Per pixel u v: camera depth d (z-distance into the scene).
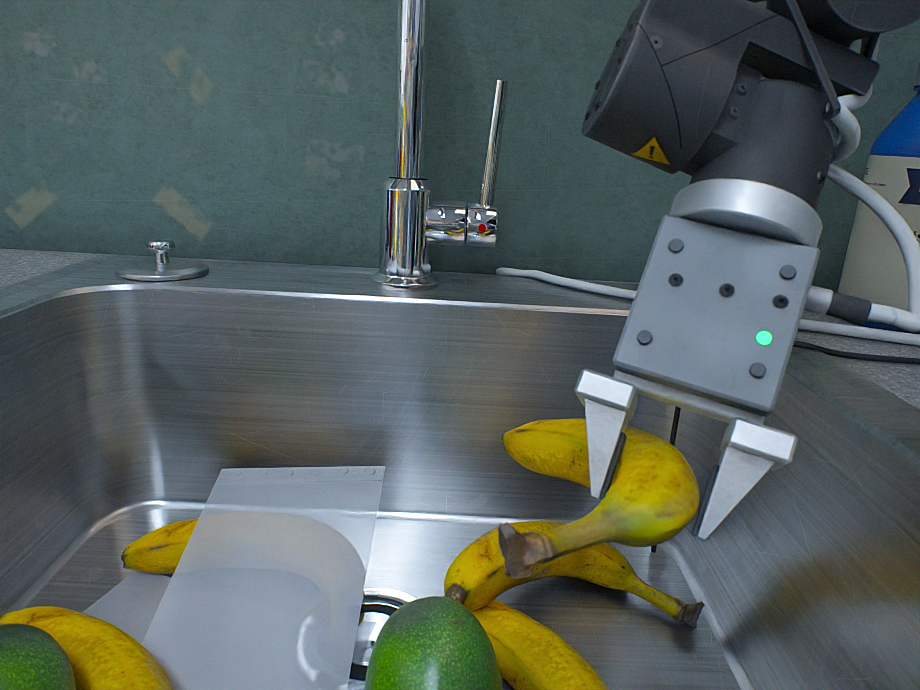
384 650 0.286
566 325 0.471
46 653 0.274
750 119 0.277
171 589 0.409
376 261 0.580
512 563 0.230
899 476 0.266
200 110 0.541
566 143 0.550
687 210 0.277
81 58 0.528
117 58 0.528
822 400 0.326
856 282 0.474
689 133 0.274
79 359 0.448
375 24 0.522
